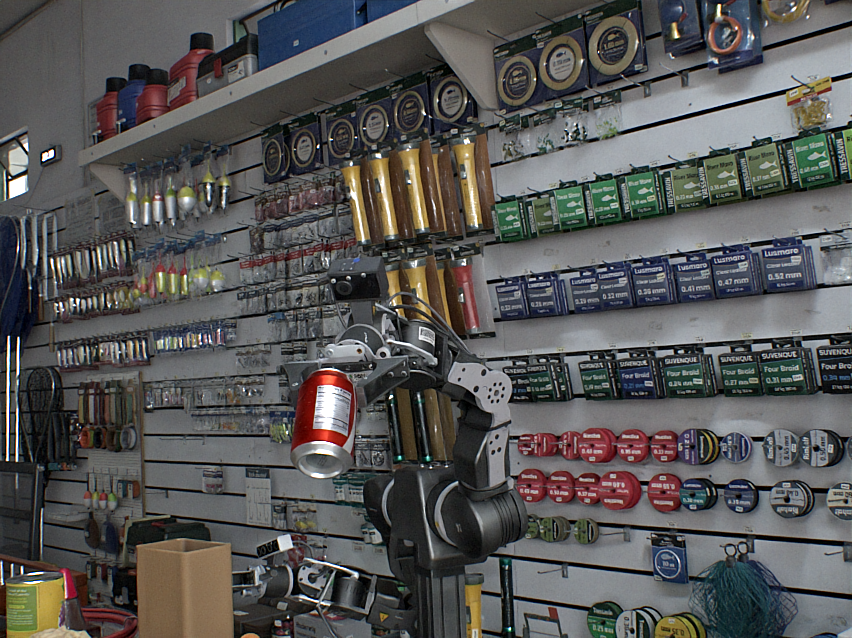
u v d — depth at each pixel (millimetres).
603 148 2519
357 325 1212
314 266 3319
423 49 2836
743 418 2234
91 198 4538
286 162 3460
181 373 3955
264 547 1742
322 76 3039
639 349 2448
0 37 5368
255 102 3278
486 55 2757
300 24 2999
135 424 4129
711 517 2286
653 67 2417
